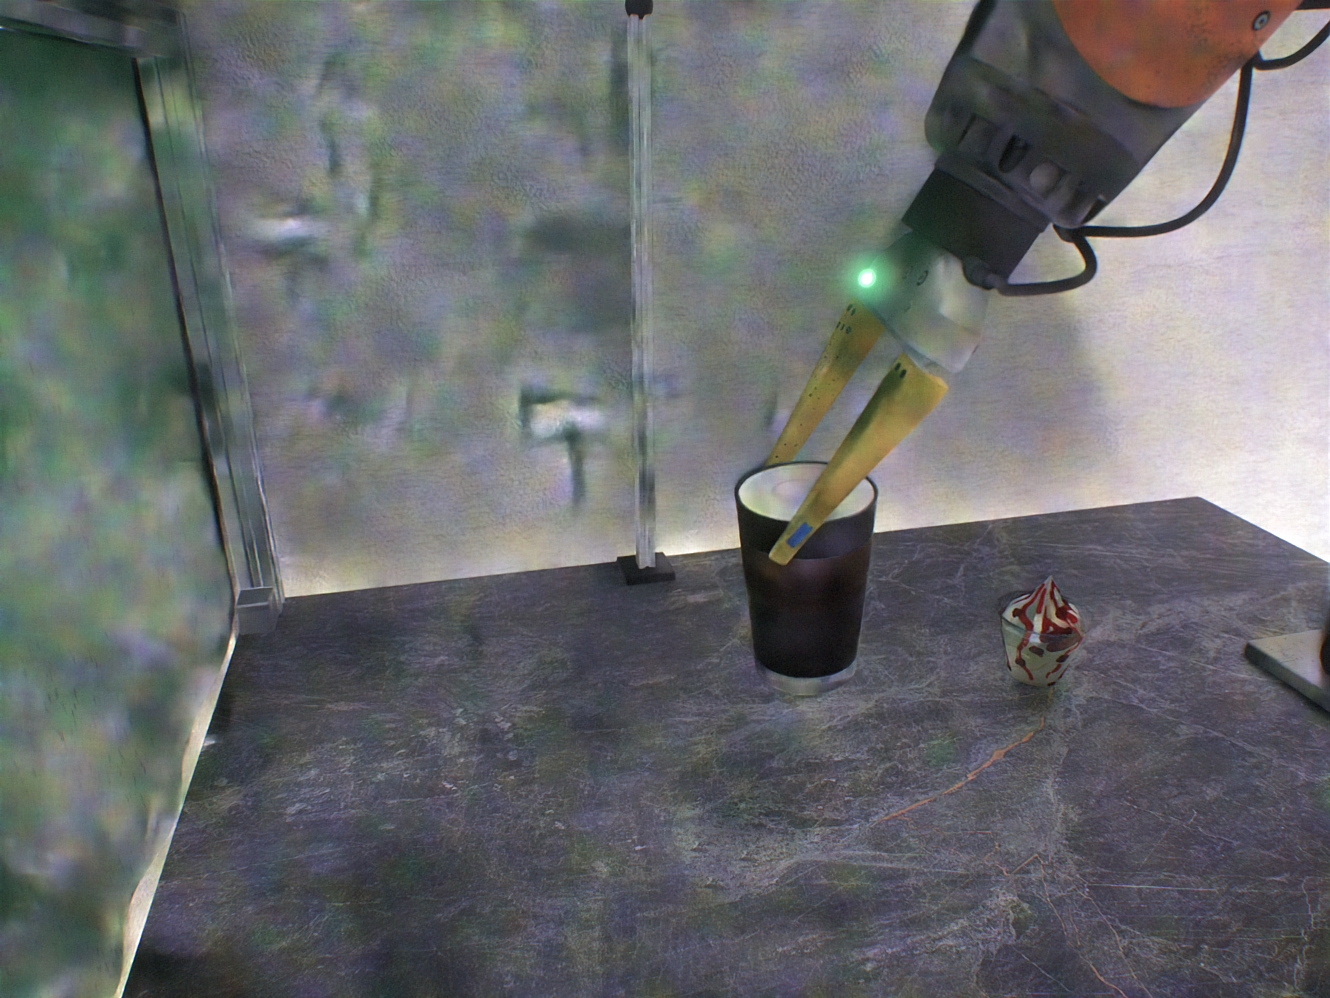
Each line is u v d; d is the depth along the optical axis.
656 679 0.932
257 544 1.017
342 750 0.829
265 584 1.036
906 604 1.070
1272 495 1.518
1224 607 1.058
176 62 0.832
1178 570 1.144
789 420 0.558
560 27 1.007
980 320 0.428
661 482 1.241
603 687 0.919
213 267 0.903
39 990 0.510
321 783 0.788
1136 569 1.147
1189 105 0.402
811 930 0.646
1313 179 1.310
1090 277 0.419
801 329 1.207
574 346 1.144
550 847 0.720
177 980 0.606
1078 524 1.271
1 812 0.490
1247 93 0.453
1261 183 1.292
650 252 0.989
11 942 0.486
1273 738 0.837
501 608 1.064
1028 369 1.313
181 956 0.624
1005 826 0.738
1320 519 1.566
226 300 0.924
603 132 1.059
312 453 1.115
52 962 0.530
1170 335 1.350
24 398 0.552
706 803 0.766
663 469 1.235
